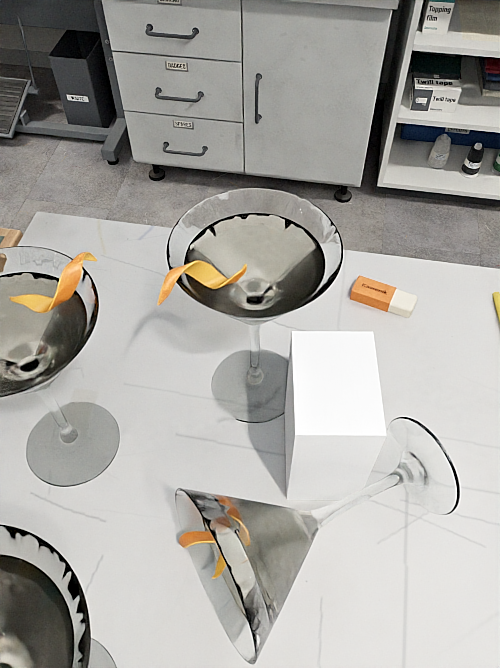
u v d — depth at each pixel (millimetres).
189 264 376
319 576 436
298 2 1490
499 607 422
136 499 472
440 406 518
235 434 504
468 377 535
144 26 1613
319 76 1636
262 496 472
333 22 1513
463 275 606
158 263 620
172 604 426
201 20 1571
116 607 425
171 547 449
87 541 453
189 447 497
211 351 554
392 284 600
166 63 1687
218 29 1582
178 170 2134
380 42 1532
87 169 2142
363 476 426
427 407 517
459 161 2010
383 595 428
